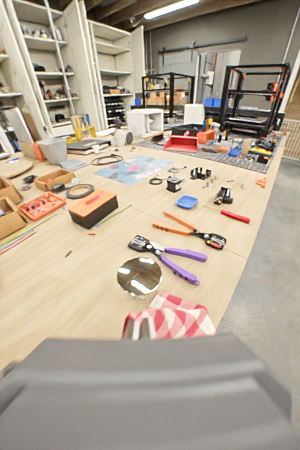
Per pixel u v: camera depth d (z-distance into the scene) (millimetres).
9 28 1426
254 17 2373
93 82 2443
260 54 2623
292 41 2287
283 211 1784
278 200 1973
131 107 3392
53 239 415
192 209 505
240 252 370
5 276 325
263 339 830
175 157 899
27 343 229
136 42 2843
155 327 161
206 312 261
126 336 93
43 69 2171
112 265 352
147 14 2631
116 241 407
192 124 1466
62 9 2296
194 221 461
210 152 971
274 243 1400
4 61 1925
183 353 60
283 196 2055
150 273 244
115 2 2372
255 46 2595
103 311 274
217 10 2477
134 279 236
